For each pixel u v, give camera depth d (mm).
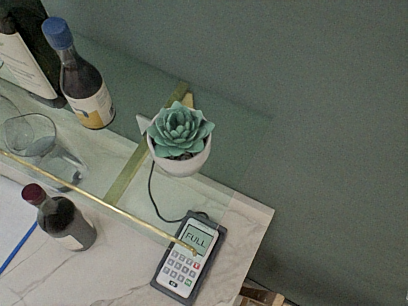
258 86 567
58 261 954
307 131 602
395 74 439
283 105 576
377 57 431
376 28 403
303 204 826
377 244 815
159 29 569
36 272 945
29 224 987
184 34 551
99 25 637
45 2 659
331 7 407
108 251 962
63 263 952
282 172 752
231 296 917
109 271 943
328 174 678
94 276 939
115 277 937
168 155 503
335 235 880
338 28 423
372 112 503
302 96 540
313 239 964
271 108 597
